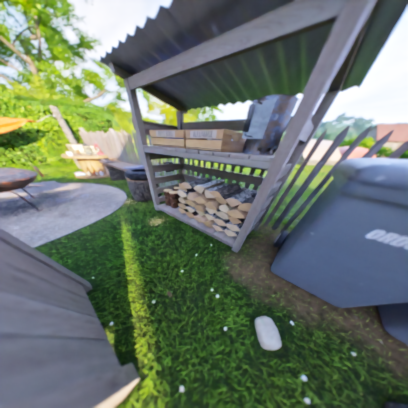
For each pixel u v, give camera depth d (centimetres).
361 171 32.3
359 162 40.2
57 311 33.7
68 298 42.7
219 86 73.7
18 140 276.6
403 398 42.6
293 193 234.5
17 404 15.0
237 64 56.9
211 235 106.2
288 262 66.4
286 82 62.0
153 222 126.9
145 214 138.9
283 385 43.6
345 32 28.7
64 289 44.7
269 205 101.4
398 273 40.4
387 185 29.9
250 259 91.2
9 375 17.0
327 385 43.9
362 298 53.1
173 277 74.0
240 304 63.8
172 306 62.8
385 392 43.5
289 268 68.6
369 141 2735.6
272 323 55.3
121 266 79.9
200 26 43.9
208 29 43.5
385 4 31.2
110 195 180.4
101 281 71.8
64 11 680.6
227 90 77.3
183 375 43.5
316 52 45.9
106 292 66.8
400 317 55.0
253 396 41.4
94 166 252.5
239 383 43.5
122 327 54.8
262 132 55.1
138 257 87.2
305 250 56.0
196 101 97.0
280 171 51.1
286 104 50.1
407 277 39.6
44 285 36.8
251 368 46.6
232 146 73.7
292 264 65.6
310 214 63.6
